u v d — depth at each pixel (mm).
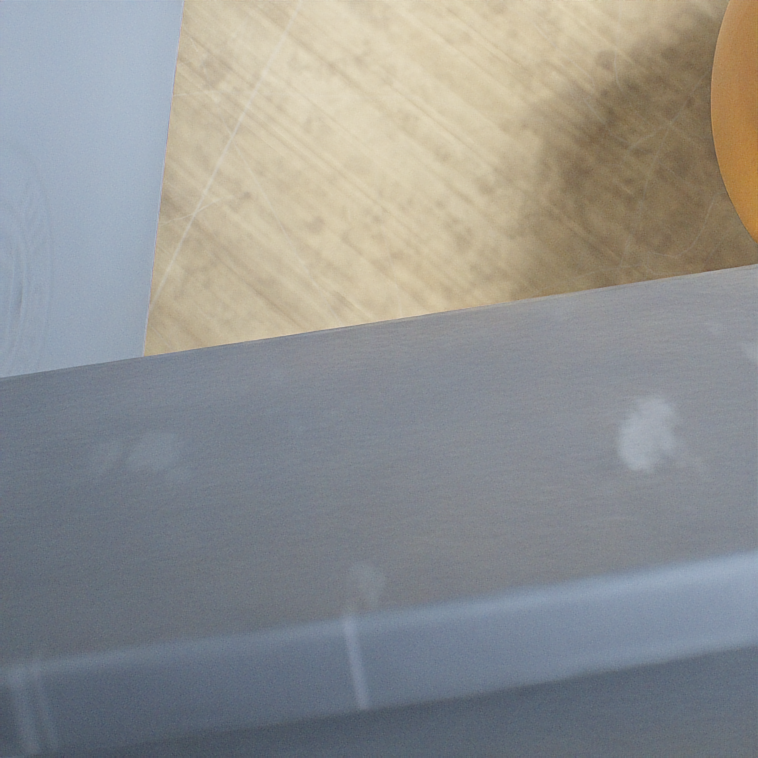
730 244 229
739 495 54
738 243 229
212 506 58
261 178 236
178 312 239
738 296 76
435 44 233
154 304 239
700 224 229
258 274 237
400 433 63
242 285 237
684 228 230
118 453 64
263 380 72
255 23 236
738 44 187
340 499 57
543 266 232
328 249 236
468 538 53
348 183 235
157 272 239
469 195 233
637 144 230
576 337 73
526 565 50
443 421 64
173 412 69
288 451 63
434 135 233
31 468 64
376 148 234
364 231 235
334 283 236
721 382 65
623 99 230
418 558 52
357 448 62
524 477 57
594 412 63
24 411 71
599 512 54
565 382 67
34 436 68
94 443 66
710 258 229
